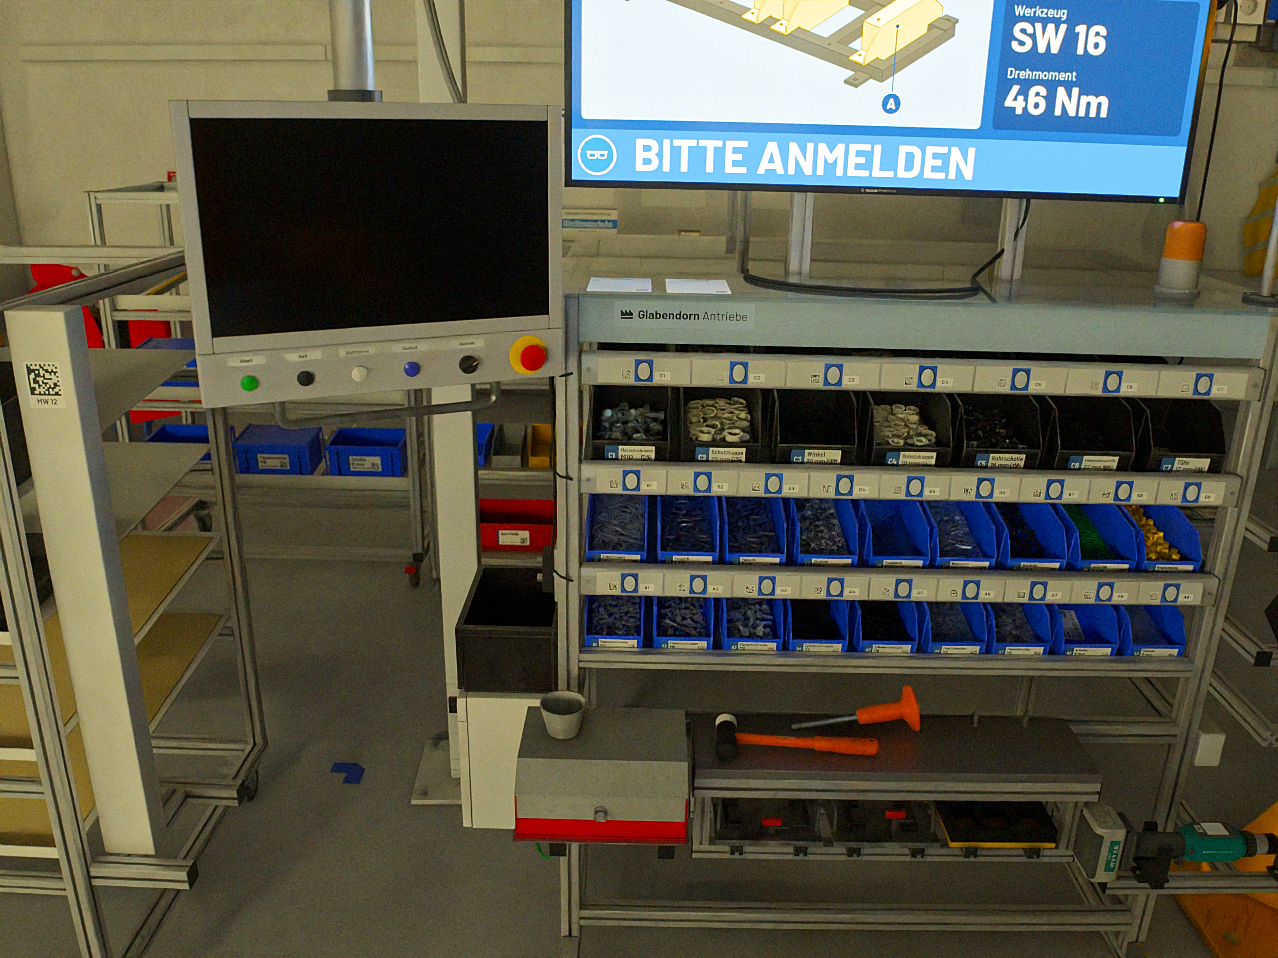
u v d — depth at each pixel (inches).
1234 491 71.72
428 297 57.75
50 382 64.22
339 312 55.87
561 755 71.12
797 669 77.82
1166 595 74.20
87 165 260.49
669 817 69.87
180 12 248.34
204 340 53.23
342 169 53.66
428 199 56.08
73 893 74.43
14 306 64.72
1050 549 78.74
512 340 60.65
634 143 69.98
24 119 256.75
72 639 70.28
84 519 67.31
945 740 75.91
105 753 73.33
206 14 248.48
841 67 68.23
